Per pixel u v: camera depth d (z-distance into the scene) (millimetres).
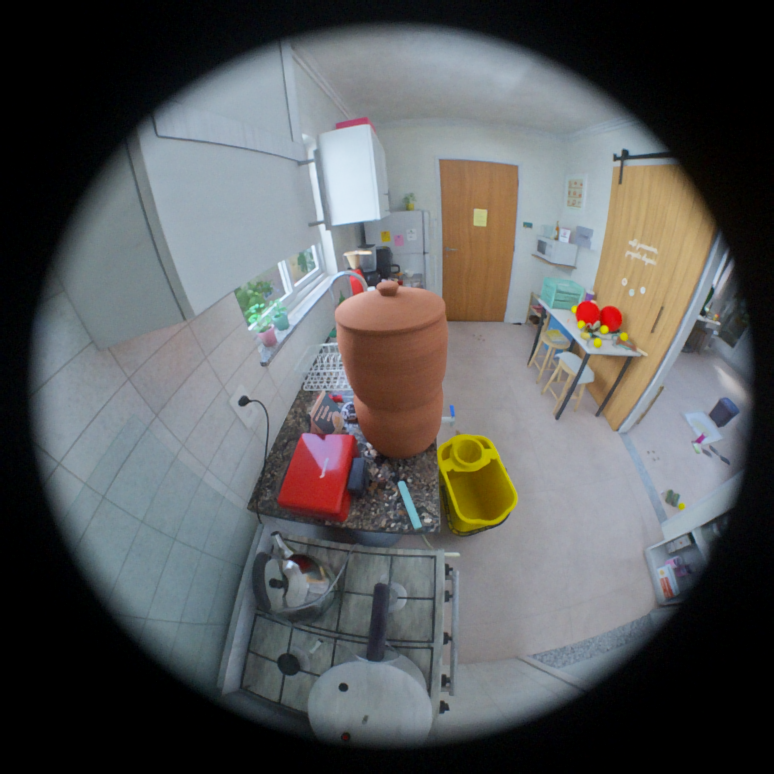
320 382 1033
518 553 1089
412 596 464
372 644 266
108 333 189
